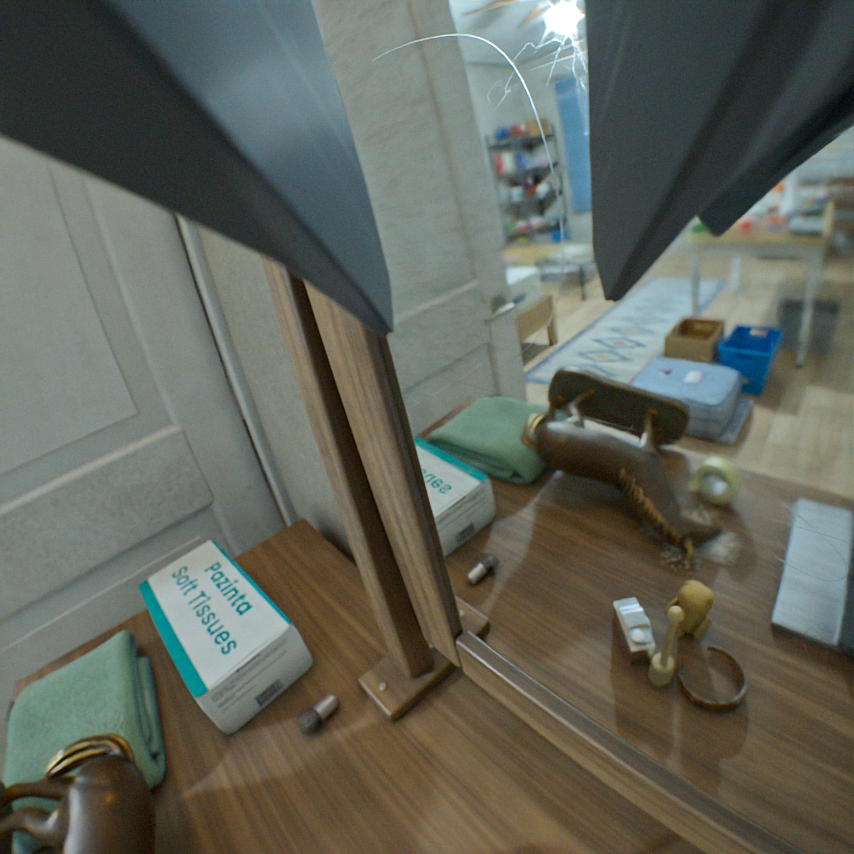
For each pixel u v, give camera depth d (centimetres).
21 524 54.9
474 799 28.2
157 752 33.1
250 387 69.2
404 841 26.1
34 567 56.8
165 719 37.6
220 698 34.4
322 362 24.7
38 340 53.3
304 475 64.8
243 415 77.8
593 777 27.8
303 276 5.3
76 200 53.3
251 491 83.2
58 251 52.7
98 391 60.8
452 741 33.0
